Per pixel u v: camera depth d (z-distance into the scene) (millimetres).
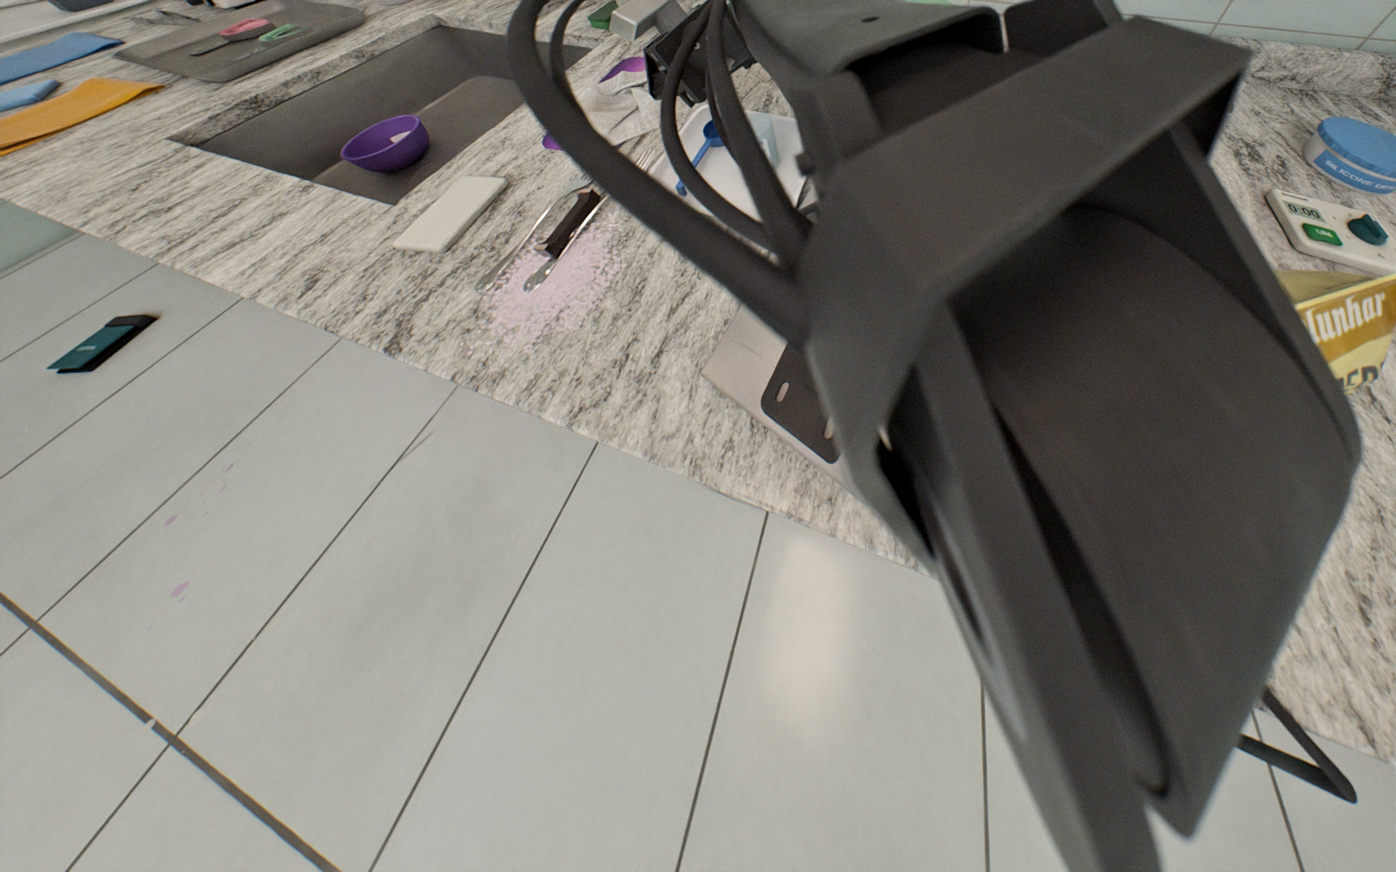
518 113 605
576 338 361
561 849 556
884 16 128
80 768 608
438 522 803
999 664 56
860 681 655
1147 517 55
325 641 694
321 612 719
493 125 834
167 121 604
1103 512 55
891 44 97
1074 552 54
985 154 54
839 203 54
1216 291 77
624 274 407
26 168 534
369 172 740
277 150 682
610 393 328
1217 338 71
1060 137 56
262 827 571
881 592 725
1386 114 570
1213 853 547
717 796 583
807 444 288
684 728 625
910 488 85
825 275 53
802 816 571
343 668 673
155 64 682
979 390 53
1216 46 72
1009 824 564
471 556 767
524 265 415
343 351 1047
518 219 459
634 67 689
